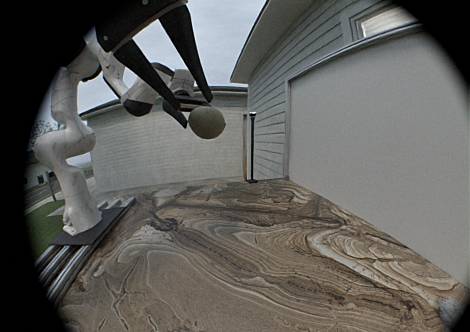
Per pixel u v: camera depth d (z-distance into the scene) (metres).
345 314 0.183
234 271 0.304
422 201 0.271
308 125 0.773
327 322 0.176
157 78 0.123
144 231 0.405
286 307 0.217
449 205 0.183
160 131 3.404
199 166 4.219
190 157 4.023
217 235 0.432
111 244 0.306
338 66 0.451
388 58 0.237
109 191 3.253
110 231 0.363
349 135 0.526
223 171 4.539
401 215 0.347
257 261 0.338
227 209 0.603
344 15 0.342
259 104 1.917
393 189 0.374
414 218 0.298
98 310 0.118
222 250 0.370
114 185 3.302
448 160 0.175
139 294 0.195
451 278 0.138
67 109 0.156
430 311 0.107
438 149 0.200
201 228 0.462
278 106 1.409
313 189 0.825
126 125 2.890
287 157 1.037
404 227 0.334
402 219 0.343
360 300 0.203
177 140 3.698
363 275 0.263
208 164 4.292
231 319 0.192
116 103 2.317
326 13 0.438
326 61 0.490
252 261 0.338
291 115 0.913
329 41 0.550
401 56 0.192
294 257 0.350
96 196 2.801
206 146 4.074
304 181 0.900
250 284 0.271
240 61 1.618
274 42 1.132
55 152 0.156
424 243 0.256
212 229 0.461
